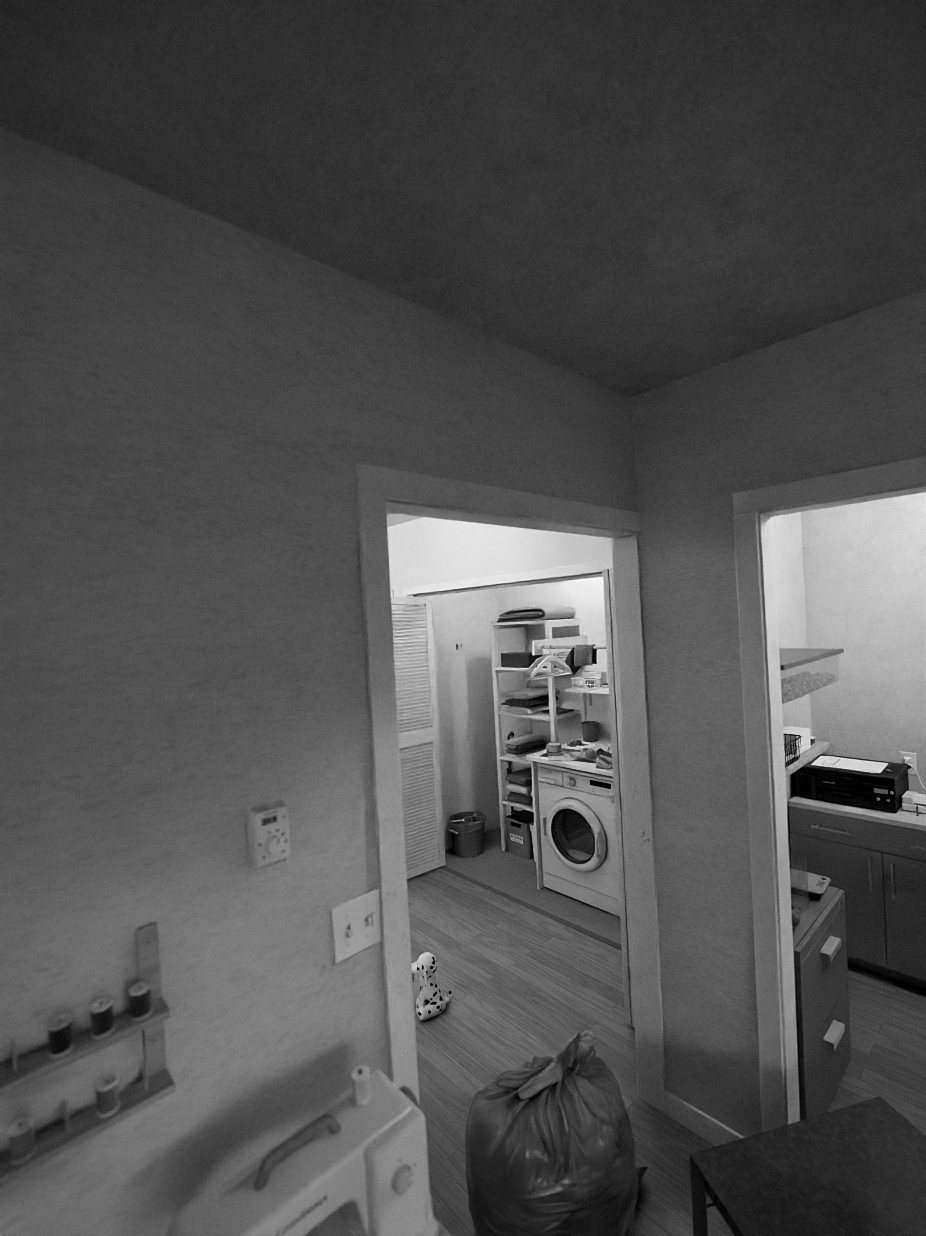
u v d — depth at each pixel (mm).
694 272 1260
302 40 711
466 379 1434
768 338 1591
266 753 1046
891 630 2934
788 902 1731
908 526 2862
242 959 1001
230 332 1026
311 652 1115
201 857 961
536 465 1613
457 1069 2238
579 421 1765
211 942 966
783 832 1719
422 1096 2116
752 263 1236
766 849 1690
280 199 979
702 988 1872
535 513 1580
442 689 4460
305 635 1107
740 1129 1792
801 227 1123
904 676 2900
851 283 1331
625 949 2407
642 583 1979
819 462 1556
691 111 845
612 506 1877
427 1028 2477
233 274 1033
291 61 738
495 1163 1451
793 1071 1721
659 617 1936
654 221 1086
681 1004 1931
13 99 764
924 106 851
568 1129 1498
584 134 878
